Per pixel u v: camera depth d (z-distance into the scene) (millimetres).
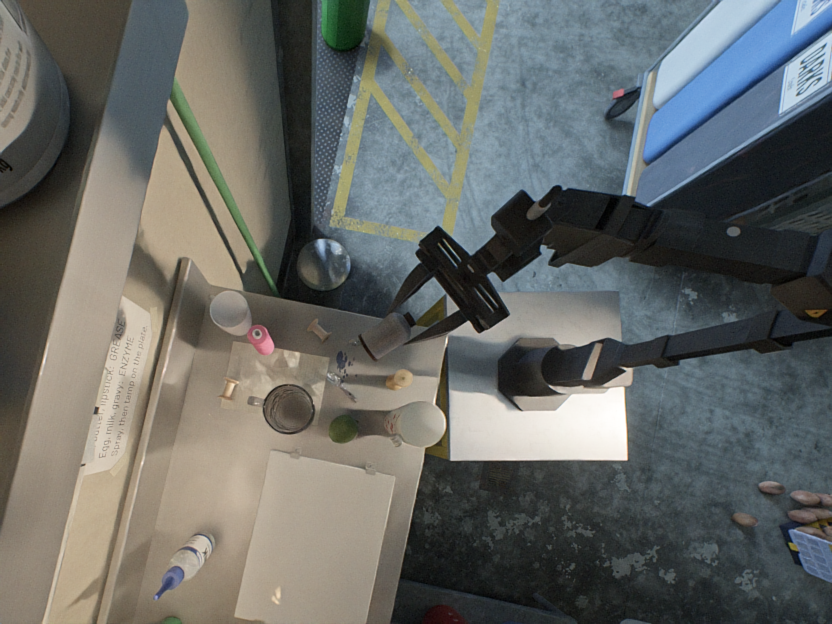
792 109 842
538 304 673
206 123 499
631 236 273
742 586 1394
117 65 134
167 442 557
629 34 1508
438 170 1499
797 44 868
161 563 577
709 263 266
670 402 1433
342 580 558
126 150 149
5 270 147
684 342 396
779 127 871
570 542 1416
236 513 579
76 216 131
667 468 1421
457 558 1423
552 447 660
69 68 150
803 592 1388
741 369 1433
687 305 1450
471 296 315
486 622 1212
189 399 589
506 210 225
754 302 1444
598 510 1420
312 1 660
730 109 983
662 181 1159
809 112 823
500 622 1211
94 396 163
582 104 1499
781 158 942
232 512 579
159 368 491
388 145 1509
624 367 475
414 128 1510
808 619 1383
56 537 158
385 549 571
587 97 1500
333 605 556
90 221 137
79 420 156
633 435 1430
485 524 1427
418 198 1496
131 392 451
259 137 750
